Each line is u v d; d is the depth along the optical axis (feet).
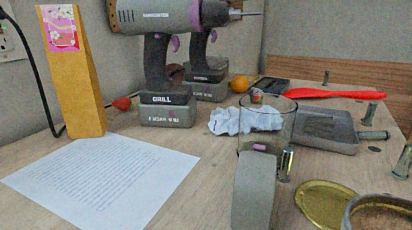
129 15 1.204
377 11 4.914
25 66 1.368
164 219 0.795
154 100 1.386
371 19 5.013
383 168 1.032
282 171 0.941
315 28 5.605
